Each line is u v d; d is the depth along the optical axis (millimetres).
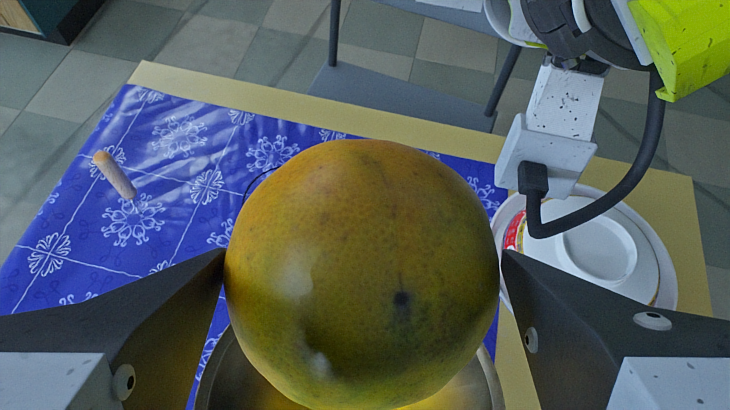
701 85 131
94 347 76
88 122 1491
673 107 1651
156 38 1696
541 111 199
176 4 1793
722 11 112
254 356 114
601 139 1561
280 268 106
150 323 86
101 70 1605
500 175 222
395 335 108
